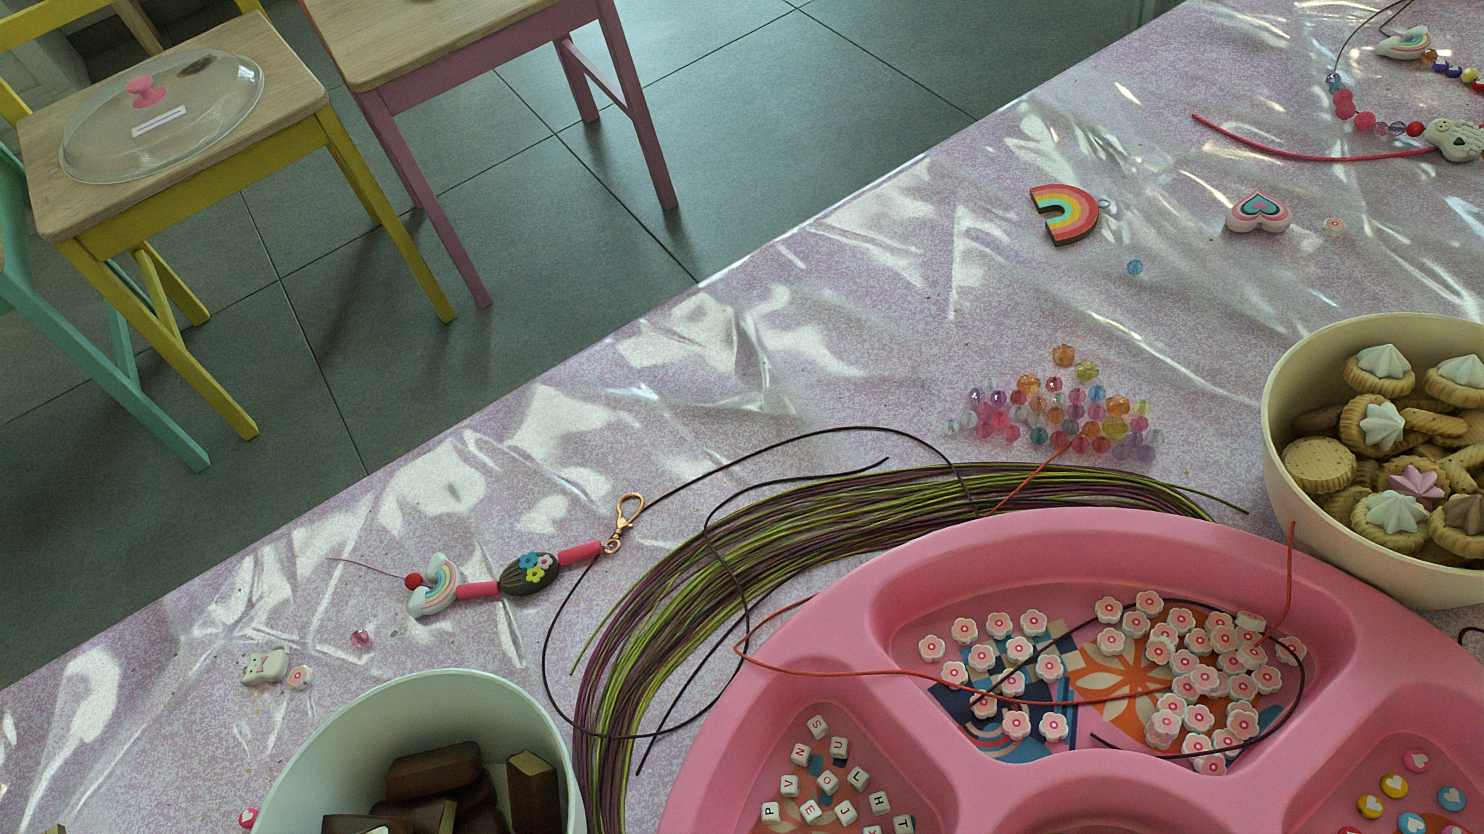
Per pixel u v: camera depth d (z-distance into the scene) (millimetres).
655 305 1623
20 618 1451
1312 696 319
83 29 2600
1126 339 449
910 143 1767
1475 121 496
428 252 1826
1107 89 565
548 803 336
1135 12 1306
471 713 358
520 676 398
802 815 338
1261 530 379
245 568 459
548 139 1987
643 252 1712
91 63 2623
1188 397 424
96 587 1462
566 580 423
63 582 1480
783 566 406
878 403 452
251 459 1571
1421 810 307
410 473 478
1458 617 345
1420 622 317
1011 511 401
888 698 334
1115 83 568
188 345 1785
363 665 415
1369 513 324
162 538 1500
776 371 476
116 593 1448
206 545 1474
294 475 1532
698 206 1764
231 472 1561
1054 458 417
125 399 1434
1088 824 322
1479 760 306
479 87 2167
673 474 448
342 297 1789
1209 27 585
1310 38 561
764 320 499
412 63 1363
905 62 1929
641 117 1622
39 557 1522
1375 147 497
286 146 1370
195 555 1466
